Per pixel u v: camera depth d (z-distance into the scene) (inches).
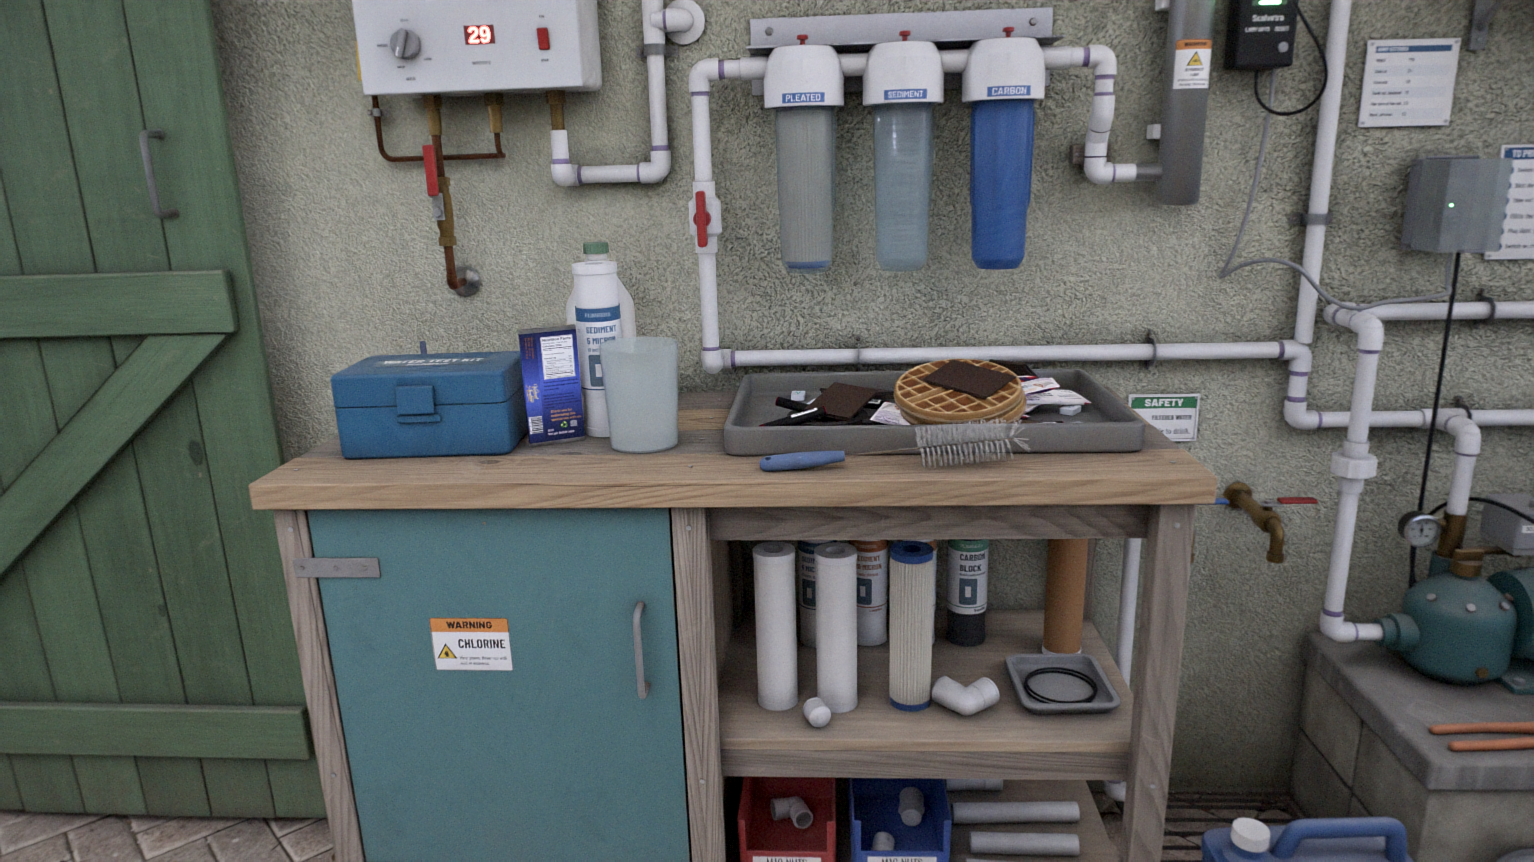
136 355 63.00
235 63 64.27
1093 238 63.76
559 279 66.74
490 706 54.33
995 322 65.61
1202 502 47.66
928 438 50.14
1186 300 64.41
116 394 63.82
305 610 53.36
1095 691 58.61
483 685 54.00
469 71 57.32
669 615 52.11
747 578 71.75
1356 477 59.59
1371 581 68.87
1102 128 58.74
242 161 65.96
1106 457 50.74
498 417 53.70
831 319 66.21
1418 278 63.06
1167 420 66.34
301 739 70.14
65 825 74.03
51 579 68.92
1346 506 60.89
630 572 51.57
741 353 65.98
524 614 52.65
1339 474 60.25
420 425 53.79
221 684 70.34
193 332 62.33
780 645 57.35
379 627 53.44
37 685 71.43
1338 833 51.76
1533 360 63.98
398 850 57.41
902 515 51.49
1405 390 65.07
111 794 73.66
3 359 64.60
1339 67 58.65
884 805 67.99
